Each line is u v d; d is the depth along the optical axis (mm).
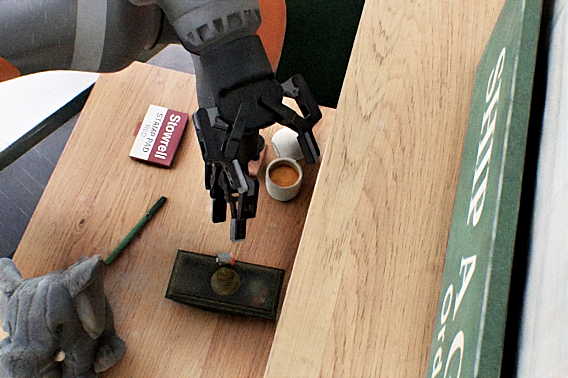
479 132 730
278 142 1290
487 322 526
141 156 1306
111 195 1283
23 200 1840
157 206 1266
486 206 605
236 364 1153
